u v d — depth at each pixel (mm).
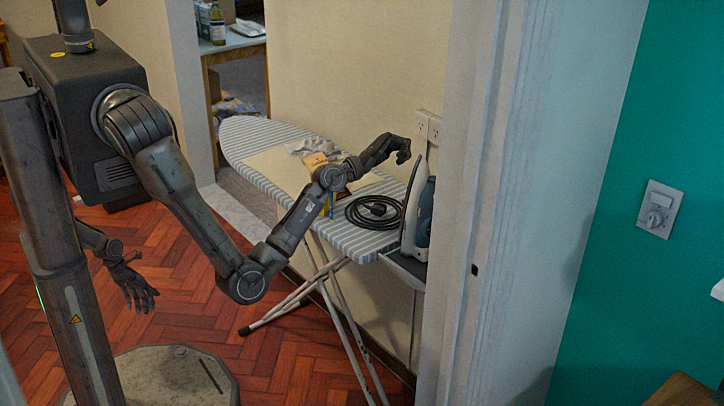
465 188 1147
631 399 1520
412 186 1516
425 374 1489
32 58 1335
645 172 1293
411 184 1520
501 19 971
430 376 1474
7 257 2985
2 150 1262
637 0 1142
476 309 1256
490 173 1100
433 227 1279
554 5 960
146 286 2075
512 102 1015
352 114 2064
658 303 1371
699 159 1194
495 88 1027
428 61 1697
